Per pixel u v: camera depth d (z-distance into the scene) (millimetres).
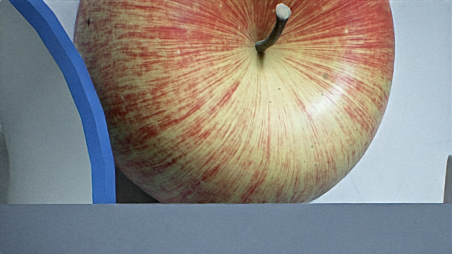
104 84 201
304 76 204
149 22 188
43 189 195
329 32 204
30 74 175
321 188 213
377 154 286
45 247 70
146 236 73
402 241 73
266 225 75
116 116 201
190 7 188
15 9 149
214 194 205
